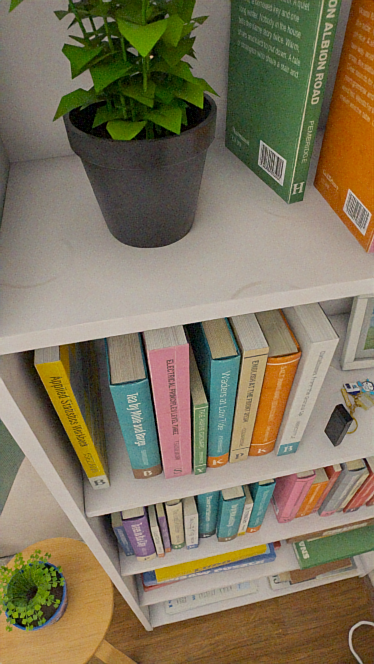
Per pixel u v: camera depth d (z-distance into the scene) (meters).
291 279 0.325
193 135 0.280
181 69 0.261
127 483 0.574
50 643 0.992
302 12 0.297
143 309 0.307
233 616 1.400
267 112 0.376
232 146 0.455
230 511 0.711
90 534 0.594
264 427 0.535
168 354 0.380
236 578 1.103
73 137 0.287
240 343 0.416
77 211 0.392
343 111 0.342
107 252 0.351
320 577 1.391
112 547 0.762
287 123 0.355
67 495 0.485
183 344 0.374
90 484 0.574
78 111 0.319
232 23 0.381
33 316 0.305
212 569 1.034
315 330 0.422
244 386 0.452
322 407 0.646
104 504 0.556
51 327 0.297
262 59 0.358
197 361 0.503
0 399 0.332
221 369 0.417
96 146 0.277
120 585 0.845
